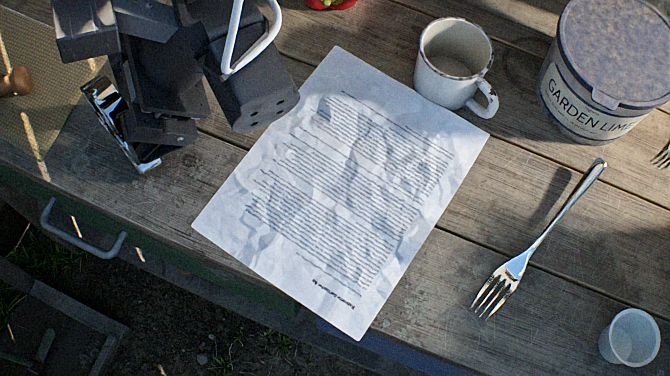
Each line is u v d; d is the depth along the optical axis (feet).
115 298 4.766
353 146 2.354
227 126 2.366
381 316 2.122
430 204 2.281
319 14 2.578
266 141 2.347
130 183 2.262
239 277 2.297
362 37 2.544
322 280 2.159
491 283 2.180
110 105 1.951
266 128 2.369
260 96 1.509
